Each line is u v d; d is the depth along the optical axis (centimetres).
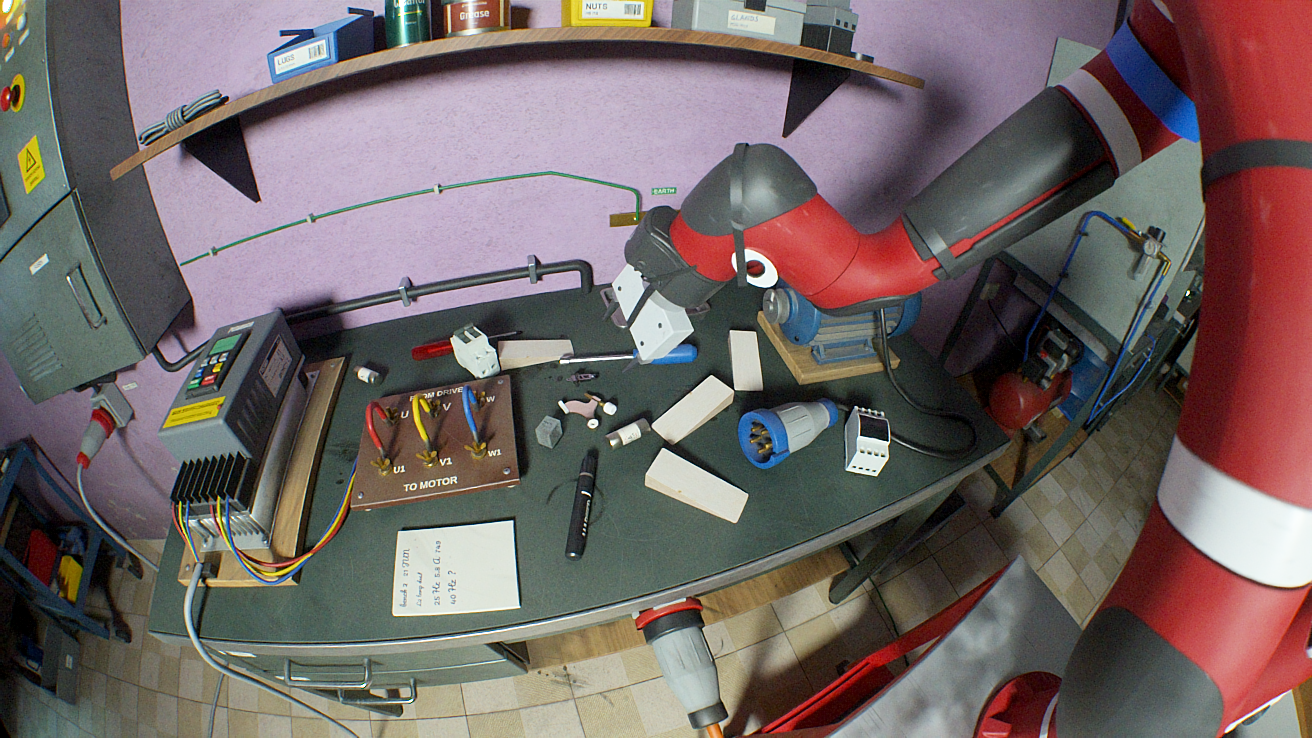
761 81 68.9
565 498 49.0
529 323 74.1
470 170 62.5
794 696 91.9
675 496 50.1
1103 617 12.5
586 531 46.0
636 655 99.3
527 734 78.5
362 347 65.5
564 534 45.4
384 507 43.9
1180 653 6.6
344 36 31.3
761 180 32.2
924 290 126.7
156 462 59.5
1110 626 11.4
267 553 33.2
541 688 88.8
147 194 31.4
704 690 38.8
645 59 60.4
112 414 40.5
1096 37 75.4
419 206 62.6
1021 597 43.3
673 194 79.2
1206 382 8.6
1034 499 141.7
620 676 94.4
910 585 117.0
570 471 52.0
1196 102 7.0
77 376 24.0
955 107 83.9
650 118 67.8
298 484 41.5
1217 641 5.2
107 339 27.2
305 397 51.5
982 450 58.7
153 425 54.6
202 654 21.8
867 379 69.7
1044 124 21.0
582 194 73.0
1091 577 110.5
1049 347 123.2
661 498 50.3
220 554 30.4
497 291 79.1
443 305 76.3
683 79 64.8
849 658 99.8
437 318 73.4
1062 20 70.0
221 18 24.6
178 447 28.3
